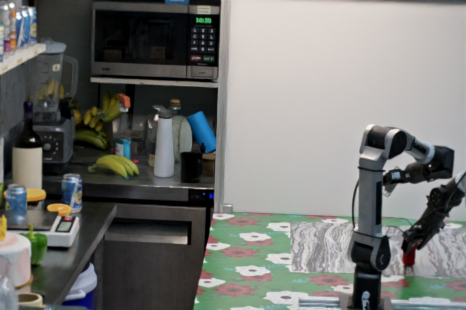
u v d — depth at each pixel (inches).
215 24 191.37
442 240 148.95
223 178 157.70
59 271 134.98
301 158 158.11
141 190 178.89
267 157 158.23
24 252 129.07
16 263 128.11
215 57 192.29
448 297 126.46
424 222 133.19
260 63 156.08
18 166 161.88
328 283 129.93
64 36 208.93
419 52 155.16
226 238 146.46
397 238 149.16
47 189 179.56
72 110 192.26
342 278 131.91
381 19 154.57
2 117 167.46
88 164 190.59
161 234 180.99
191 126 196.59
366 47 155.27
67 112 194.64
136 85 209.83
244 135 157.81
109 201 181.11
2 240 130.93
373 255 117.56
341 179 158.43
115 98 202.39
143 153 202.03
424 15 154.30
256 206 159.43
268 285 128.47
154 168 184.70
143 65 192.92
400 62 155.47
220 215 157.49
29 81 204.85
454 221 158.79
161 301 181.93
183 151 194.53
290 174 158.53
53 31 208.87
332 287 128.57
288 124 157.37
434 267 137.17
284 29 155.20
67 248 144.24
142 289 181.74
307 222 155.40
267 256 139.39
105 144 203.75
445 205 127.90
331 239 147.61
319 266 136.01
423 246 137.31
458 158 157.44
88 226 154.61
